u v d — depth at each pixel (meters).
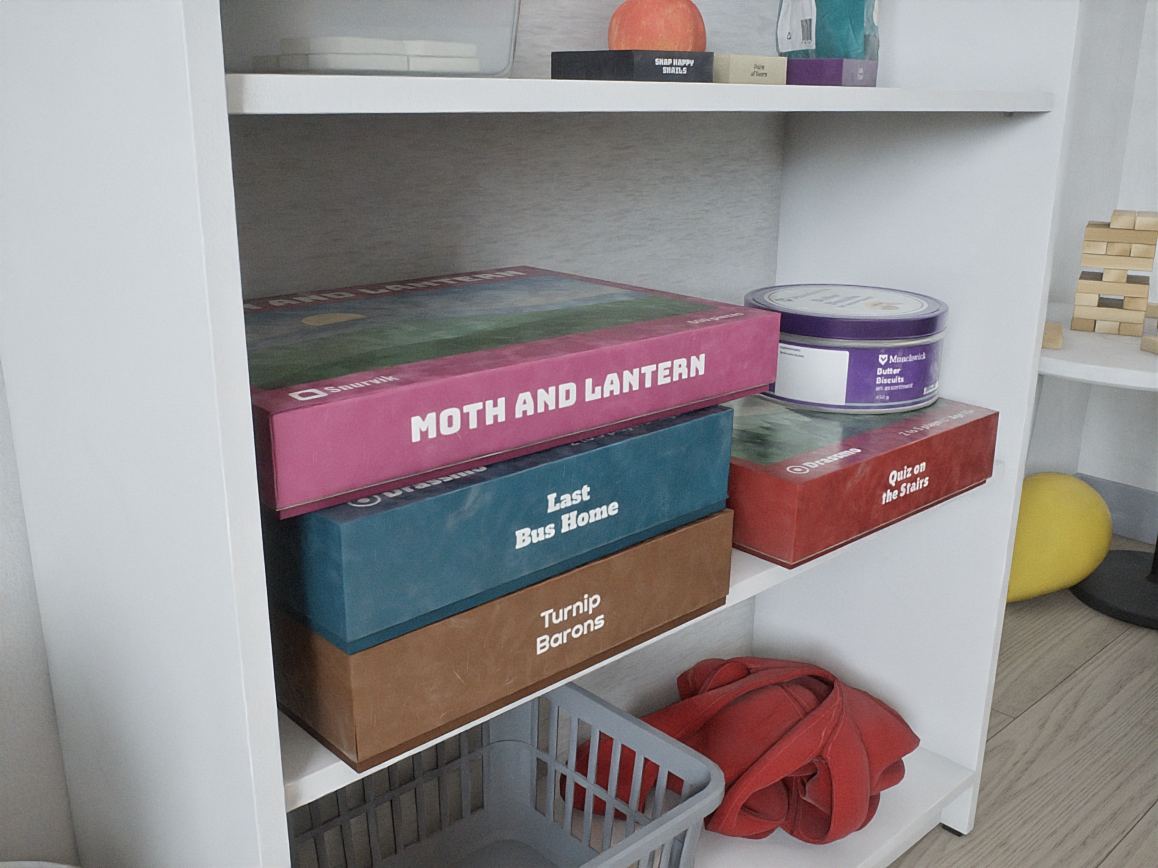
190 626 0.535
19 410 0.679
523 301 0.753
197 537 0.505
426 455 0.554
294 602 0.558
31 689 0.769
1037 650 1.565
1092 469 2.007
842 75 0.780
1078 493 1.667
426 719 0.577
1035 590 1.673
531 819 1.018
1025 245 0.988
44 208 0.572
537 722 1.001
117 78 0.470
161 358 0.494
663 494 0.671
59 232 0.562
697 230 1.093
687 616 0.717
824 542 0.816
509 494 0.579
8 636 0.750
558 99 0.565
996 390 1.036
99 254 0.526
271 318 0.690
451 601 0.567
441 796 0.978
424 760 0.999
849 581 1.207
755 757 1.006
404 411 0.539
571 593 0.632
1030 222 0.980
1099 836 1.168
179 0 0.413
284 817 0.534
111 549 0.600
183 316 0.467
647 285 1.061
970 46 0.988
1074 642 1.588
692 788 0.865
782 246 1.184
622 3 0.915
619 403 0.641
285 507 0.507
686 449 0.678
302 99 0.468
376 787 0.967
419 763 0.957
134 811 0.670
